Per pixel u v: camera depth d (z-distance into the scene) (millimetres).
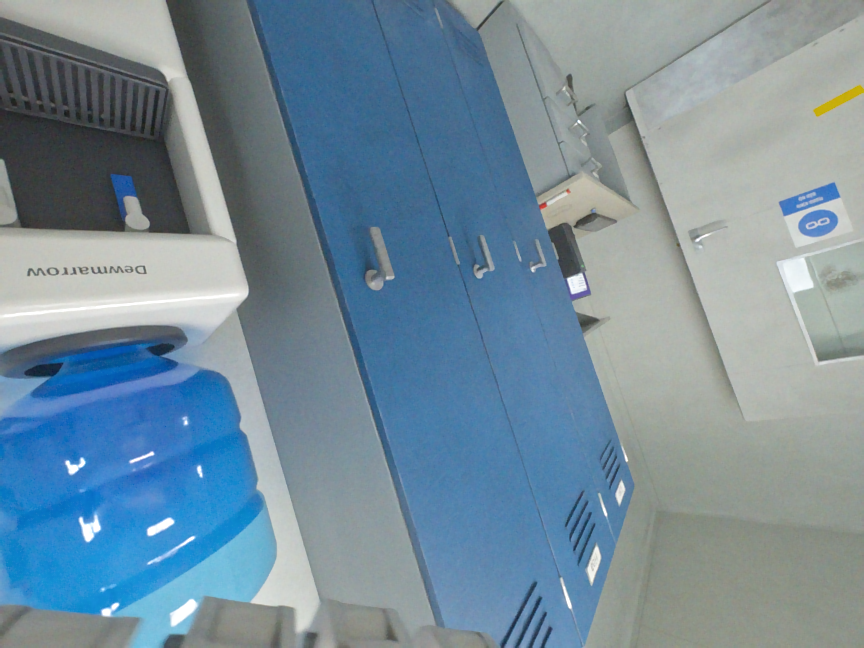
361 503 514
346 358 469
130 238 370
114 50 408
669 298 2192
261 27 471
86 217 427
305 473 646
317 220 461
